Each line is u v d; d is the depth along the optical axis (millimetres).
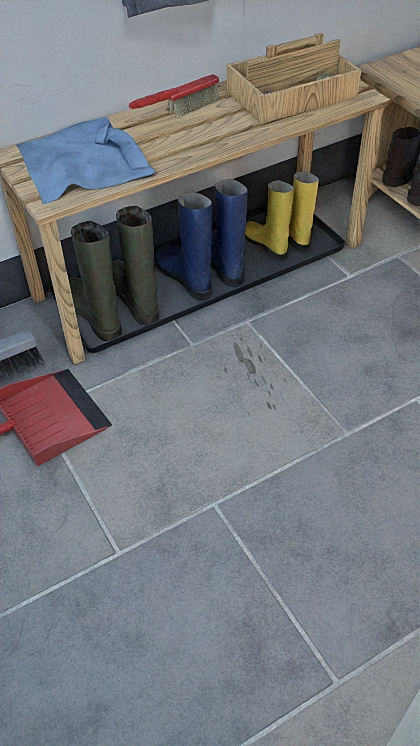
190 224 1984
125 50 1859
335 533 1670
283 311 2157
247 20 1986
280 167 2410
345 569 1610
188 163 1788
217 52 2002
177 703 1429
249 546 1651
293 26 2076
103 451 1831
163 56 1925
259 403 1926
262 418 1893
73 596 1578
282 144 2349
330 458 1807
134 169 1765
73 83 1844
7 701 1436
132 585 1593
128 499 1737
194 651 1496
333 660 1479
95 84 1877
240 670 1469
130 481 1771
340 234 2394
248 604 1560
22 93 1792
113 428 1879
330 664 1474
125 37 1836
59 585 1600
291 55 1918
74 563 1630
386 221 2436
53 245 1723
